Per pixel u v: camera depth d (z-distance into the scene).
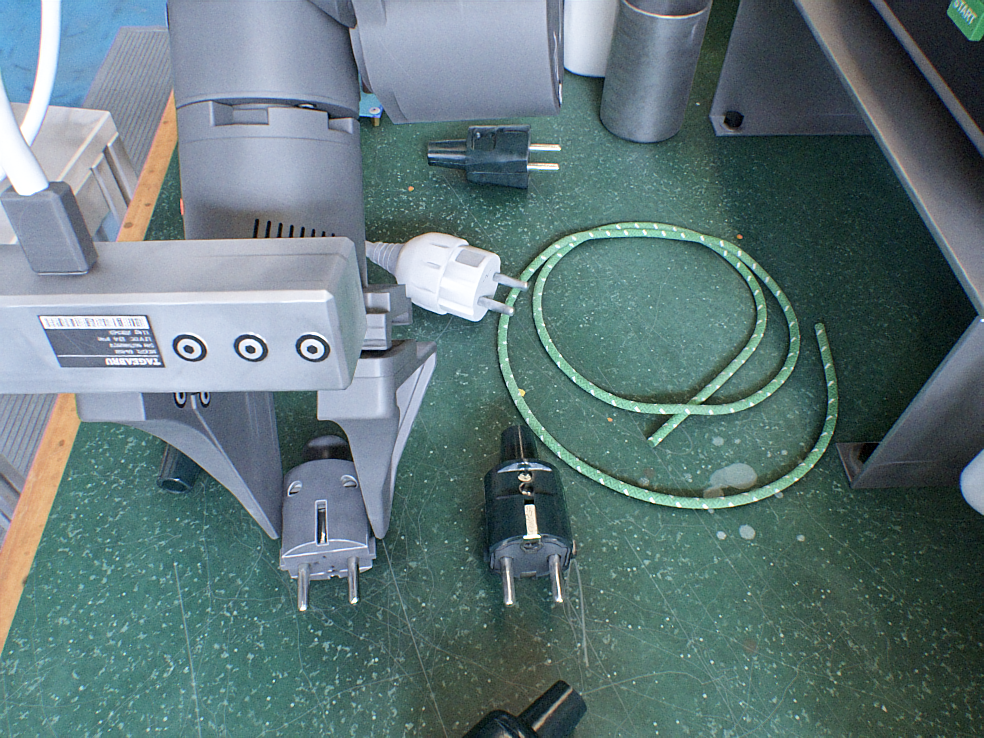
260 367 0.161
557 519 0.300
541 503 0.302
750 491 0.344
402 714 0.286
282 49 0.222
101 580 0.315
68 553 0.322
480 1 0.206
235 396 0.277
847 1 0.392
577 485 0.348
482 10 0.207
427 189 0.475
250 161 0.224
